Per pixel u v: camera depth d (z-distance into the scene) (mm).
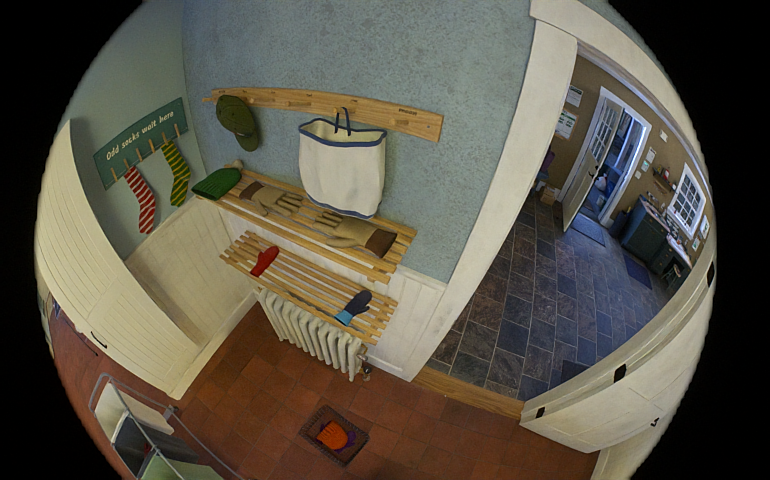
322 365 1805
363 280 1164
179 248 1215
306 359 1823
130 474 575
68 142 252
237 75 703
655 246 2517
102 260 591
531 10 272
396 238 789
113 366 1351
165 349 1023
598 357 1838
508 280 2465
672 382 421
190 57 701
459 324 2112
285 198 841
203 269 1448
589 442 1089
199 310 1505
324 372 1770
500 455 1346
